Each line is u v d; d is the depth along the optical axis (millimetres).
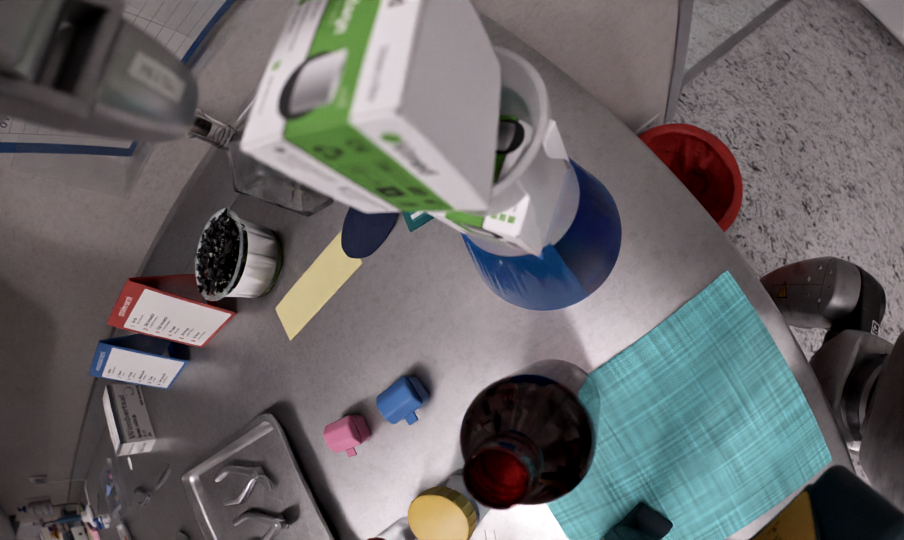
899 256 554
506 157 134
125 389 517
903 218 545
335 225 345
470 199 89
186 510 444
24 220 253
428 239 296
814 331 714
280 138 64
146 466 531
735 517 160
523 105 114
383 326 305
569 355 235
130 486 589
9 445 482
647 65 679
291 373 349
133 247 408
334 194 95
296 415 340
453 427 265
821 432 143
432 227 296
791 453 151
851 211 669
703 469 180
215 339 422
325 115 59
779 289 390
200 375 435
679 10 537
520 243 143
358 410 306
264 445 356
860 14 530
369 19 60
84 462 787
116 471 609
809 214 752
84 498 972
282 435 325
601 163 241
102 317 460
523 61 97
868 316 230
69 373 493
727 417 179
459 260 281
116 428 451
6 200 218
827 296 282
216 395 411
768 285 430
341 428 282
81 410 607
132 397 519
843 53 645
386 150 66
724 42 900
